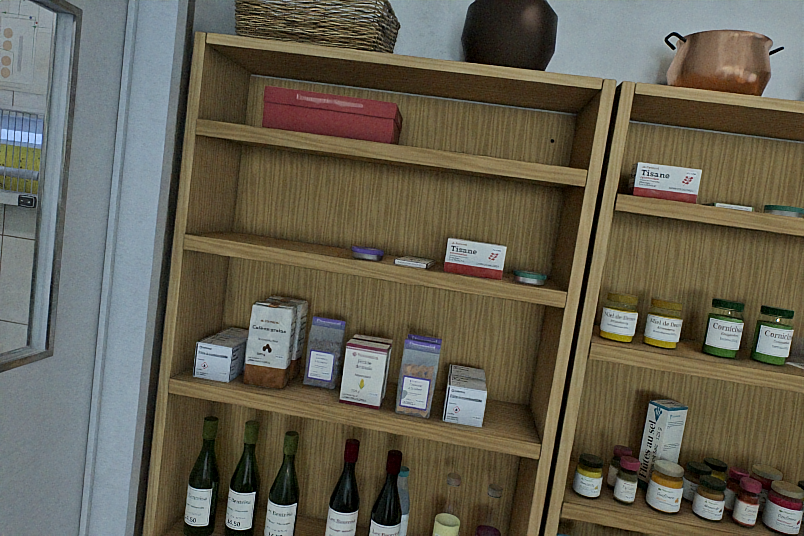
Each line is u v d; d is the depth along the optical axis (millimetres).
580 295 1294
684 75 1267
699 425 1501
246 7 1306
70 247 1166
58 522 1261
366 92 1528
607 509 1275
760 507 1356
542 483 1286
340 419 1322
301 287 1589
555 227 1501
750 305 1464
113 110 1235
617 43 1461
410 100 1517
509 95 1382
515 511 1507
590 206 1229
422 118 1517
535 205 1503
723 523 1288
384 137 1305
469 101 1512
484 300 1536
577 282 1244
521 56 1298
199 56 1296
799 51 1416
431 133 1517
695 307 1479
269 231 1586
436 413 1379
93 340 1287
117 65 1226
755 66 1206
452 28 1502
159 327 1354
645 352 1236
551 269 1511
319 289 1583
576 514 1280
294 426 1622
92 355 1292
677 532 1258
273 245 1349
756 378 1215
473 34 1312
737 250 1457
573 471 1455
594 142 1217
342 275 1573
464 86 1355
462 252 1298
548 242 1506
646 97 1219
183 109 1314
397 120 1367
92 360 1294
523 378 1541
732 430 1493
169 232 1334
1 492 1080
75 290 1201
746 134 1439
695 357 1245
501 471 1567
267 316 1369
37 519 1191
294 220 1576
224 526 1529
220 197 1490
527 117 1488
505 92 1357
